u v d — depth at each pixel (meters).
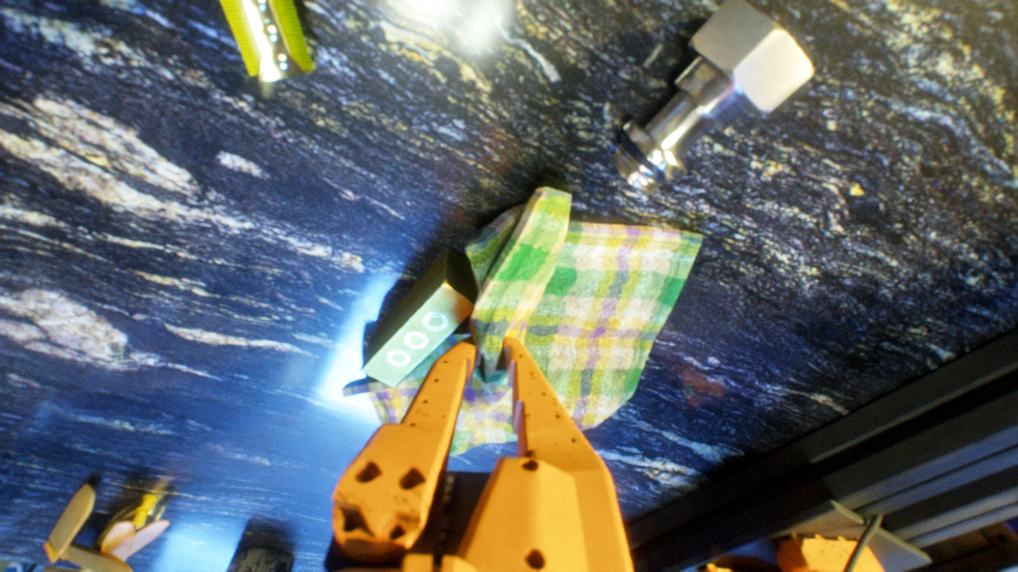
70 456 0.245
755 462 0.273
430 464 0.093
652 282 0.177
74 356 0.197
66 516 0.278
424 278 0.170
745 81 0.107
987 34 0.129
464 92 0.134
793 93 0.137
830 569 0.225
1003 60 0.133
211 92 0.131
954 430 0.207
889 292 0.191
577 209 0.160
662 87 0.135
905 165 0.154
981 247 0.178
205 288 0.176
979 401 0.209
